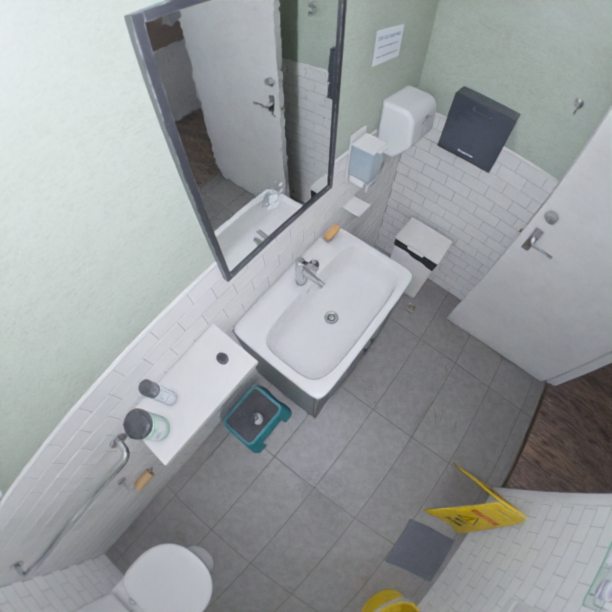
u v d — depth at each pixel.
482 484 1.353
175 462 1.527
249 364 1.001
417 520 1.547
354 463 1.711
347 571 1.406
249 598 1.304
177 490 1.584
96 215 0.476
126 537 1.406
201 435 1.639
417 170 1.680
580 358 1.526
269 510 1.567
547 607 0.628
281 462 1.704
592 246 1.056
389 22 0.785
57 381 0.575
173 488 1.587
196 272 0.833
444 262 2.087
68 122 0.336
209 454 1.702
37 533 0.691
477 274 1.950
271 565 1.412
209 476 1.640
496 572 1.031
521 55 0.875
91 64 0.307
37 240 0.395
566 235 1.118
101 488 0.822
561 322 1.462
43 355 0.510
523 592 0.793
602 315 1.232
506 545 1.127
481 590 1.008
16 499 0.558
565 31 0.683
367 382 1.946
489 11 0.813
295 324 1.354
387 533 1.514
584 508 0.858
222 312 1.084
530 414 1.838
